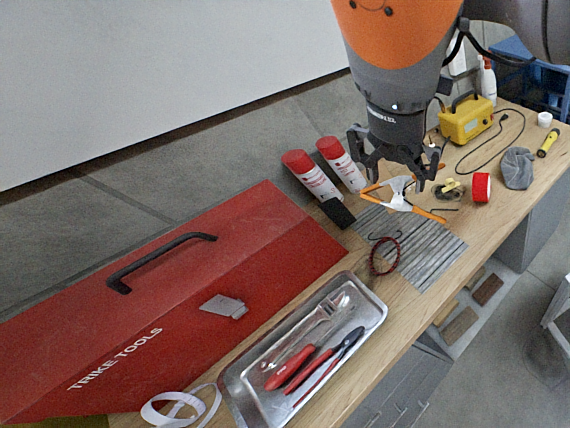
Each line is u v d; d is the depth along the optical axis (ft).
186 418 1.556
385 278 2.136
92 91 1.347
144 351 1.381
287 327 1.833
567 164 3.086
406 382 2.441
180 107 1.613
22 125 1.244
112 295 1.435
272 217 1.792
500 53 3.615
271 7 1.716
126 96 1.437
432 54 0.838
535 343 4.297
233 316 1.620
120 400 1.392
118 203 1.662
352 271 2.177
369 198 1.387
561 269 5.164
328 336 1.838
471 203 2.670
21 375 1.192
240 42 1.681
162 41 1.443
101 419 1.719
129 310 1.382
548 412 3.714
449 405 3.766
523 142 3.351
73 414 1.261
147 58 1.431
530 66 4.788
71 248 1.599
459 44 0.922
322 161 2.584
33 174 1.329
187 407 1.590
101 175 1.556
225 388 1.547
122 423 1.541
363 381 1.676
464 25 0.847
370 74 0.833
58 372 1.200
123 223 1.721
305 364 1.727
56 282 1.618
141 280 1.492
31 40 1.166
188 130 1.751
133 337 1.312
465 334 4.056
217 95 1.715
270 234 1.700
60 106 1.297
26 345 1.273
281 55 1.874
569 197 6.429
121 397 1.389
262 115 2.028
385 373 1.787
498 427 3.608
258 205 1.863
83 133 1.386
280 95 2.057
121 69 1.383
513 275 4.699
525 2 0.699
